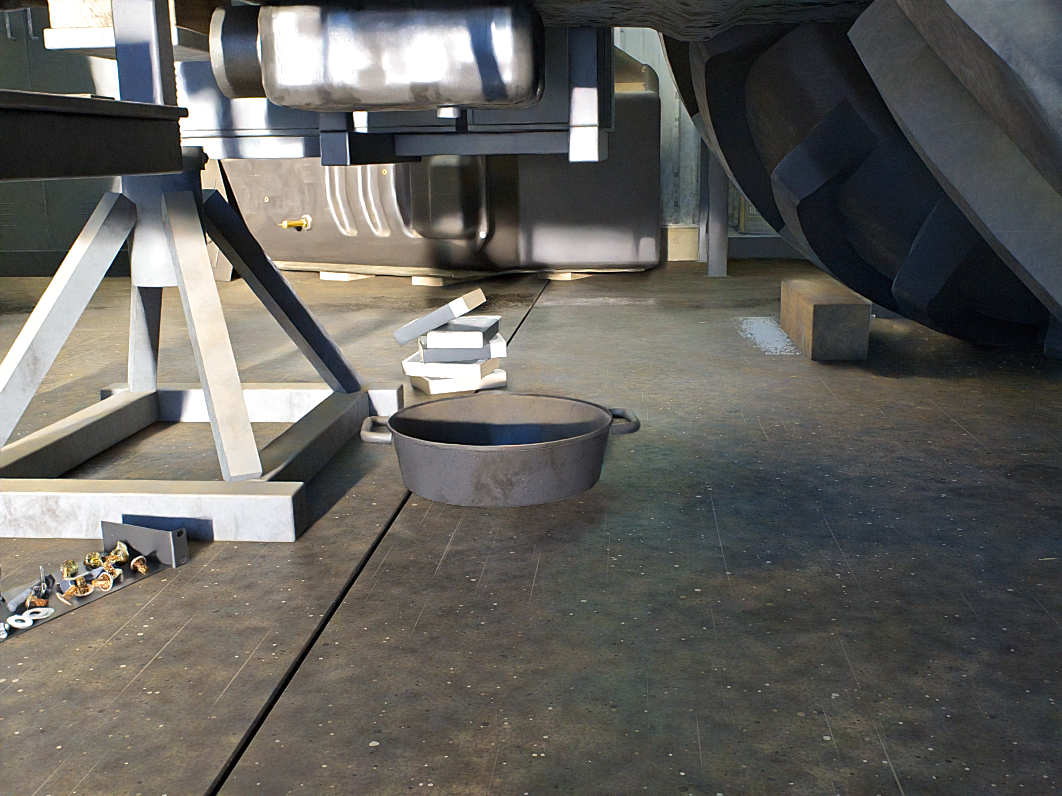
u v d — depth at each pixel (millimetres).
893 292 2129
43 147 961
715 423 1866
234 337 2852
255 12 1470
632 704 923
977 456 1640
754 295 3491
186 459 1701
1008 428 1798
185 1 1447
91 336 2910
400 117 2151
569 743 863
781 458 1648
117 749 866
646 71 4008
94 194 4335
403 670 991
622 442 1754
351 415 1783
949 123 734
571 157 1806
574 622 1086
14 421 1438
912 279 2094
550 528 1359
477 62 1380
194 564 1259
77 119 1020
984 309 2256
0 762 851
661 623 1080
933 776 809
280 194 4167
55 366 2493
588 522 1378
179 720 910
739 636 1048
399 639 1054
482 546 1300
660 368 2346
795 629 1061
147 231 1537
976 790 791
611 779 813
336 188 4061
